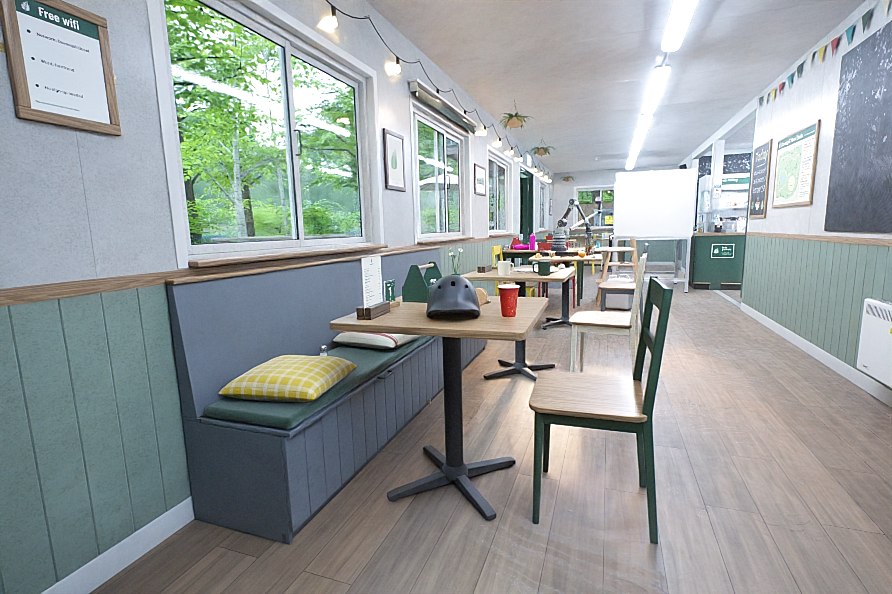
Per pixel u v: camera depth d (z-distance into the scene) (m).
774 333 4.247
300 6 2.187
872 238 2.758
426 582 1.360
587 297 6.639
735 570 1.376
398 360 2.243
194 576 1.407
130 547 1.466
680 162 10.529
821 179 3.461
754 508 1.670
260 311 1.916
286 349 2.051
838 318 3.134
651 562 1.417
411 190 3.467
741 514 1.638
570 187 11.884
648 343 1.616
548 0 2.814
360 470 1.994
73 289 1.288
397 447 2.208
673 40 3.280
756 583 1.325
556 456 2.083
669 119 6.129
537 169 9.349
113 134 1.368
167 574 1.418
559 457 2.074
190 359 1.588
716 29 3.300
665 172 6.632
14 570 1.178
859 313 2.876
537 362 3.530
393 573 1.399
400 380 2.288
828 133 3.372
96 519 1.366
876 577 1.335
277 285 2.022
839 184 3.161
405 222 3.382
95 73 1.318
